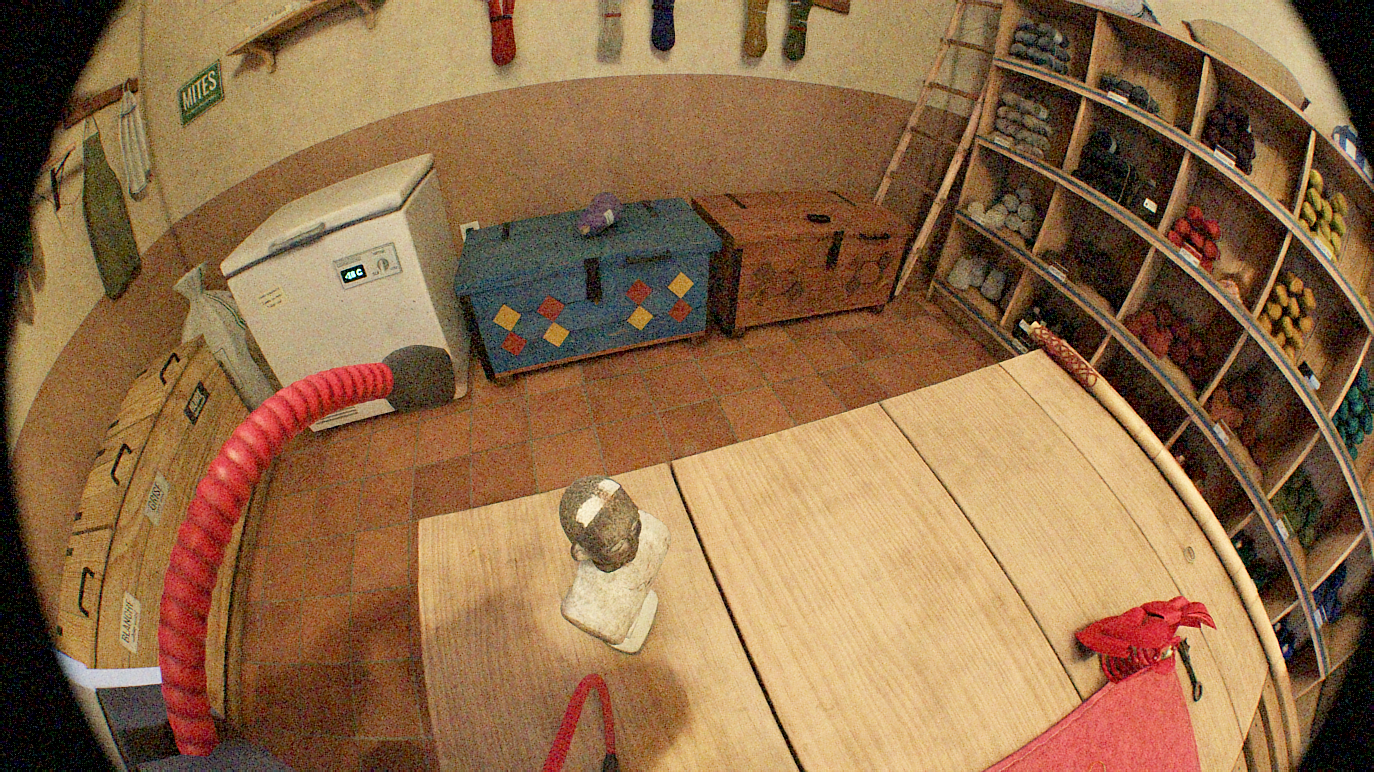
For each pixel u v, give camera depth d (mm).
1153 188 874
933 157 2162
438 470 1245
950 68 1750
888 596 258
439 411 1429
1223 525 751
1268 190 411
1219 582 203
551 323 1430
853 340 1855
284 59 726
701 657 229
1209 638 164
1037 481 327
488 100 1283
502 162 1478
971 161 1622
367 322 1106
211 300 931
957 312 2023
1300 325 353
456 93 1208
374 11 818
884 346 1839
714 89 1573
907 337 1904
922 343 1878
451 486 1208
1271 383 585
